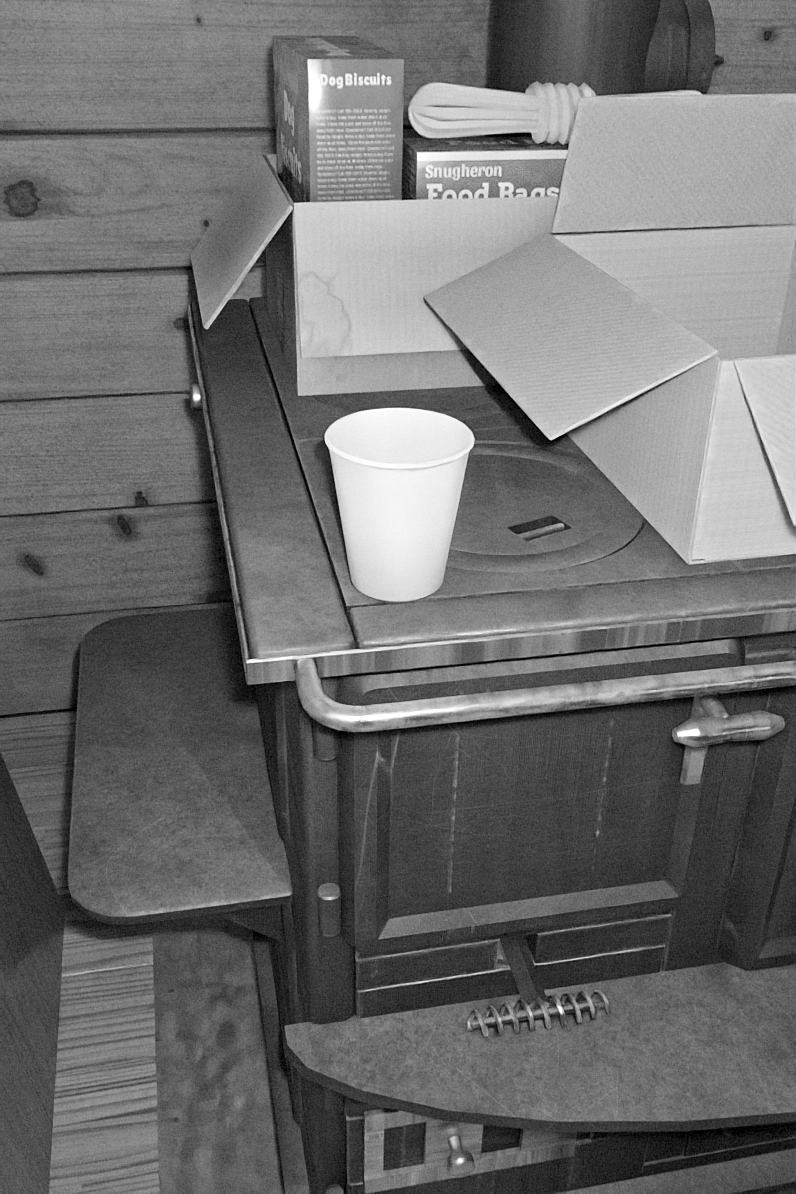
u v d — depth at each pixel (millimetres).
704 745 709
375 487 644
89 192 1550
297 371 971
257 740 1064
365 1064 833
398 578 680
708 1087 822
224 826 964
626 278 943
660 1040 855
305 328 936
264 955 1272
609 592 707
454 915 807
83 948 1500
